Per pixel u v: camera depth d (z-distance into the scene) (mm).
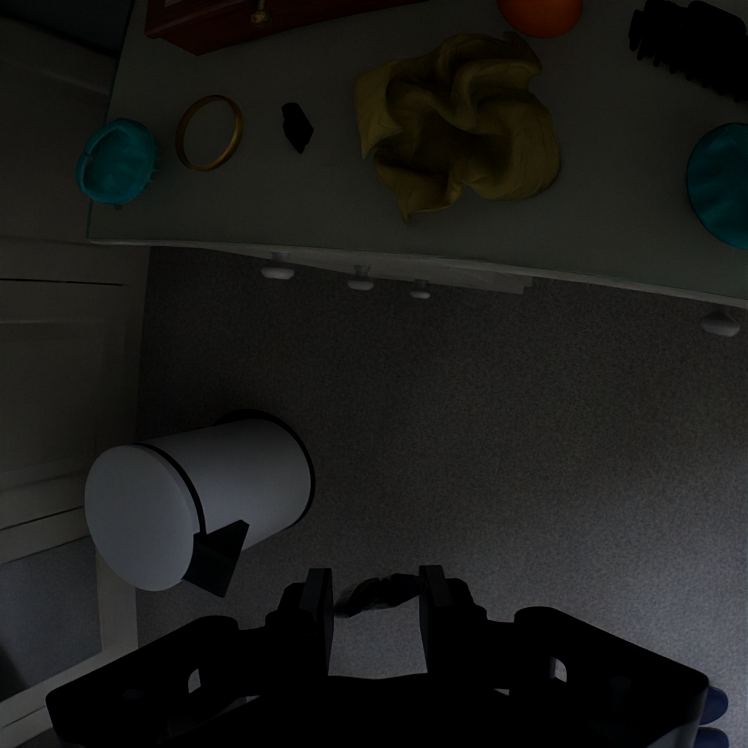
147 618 1602
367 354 1287
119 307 1384
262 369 1388
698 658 1038
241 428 1264
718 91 341
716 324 414
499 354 1180
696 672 102
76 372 1289
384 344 1271
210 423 1456
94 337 1332
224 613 1485
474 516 1218
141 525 995
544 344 1145
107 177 504
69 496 1305
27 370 1157
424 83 415
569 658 123
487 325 1186
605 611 1118
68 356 1260
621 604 1105
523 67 381
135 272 1468
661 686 100
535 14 343
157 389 1516
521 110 384
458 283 1072
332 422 1328
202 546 965
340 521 1336
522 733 63
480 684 99
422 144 427
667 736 93
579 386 1123
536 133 380
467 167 396
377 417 1287
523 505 1178
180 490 968
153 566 994
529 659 138
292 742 59
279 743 59
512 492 1185
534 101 392
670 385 1053
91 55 1128
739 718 993
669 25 323
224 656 139
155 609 1584
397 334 1259
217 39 469
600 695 113
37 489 1212
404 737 58
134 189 508
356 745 57
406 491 1272
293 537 1386
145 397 1534
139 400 1544
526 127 384
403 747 56
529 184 396
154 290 1502
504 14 363
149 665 120
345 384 1311
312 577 182
